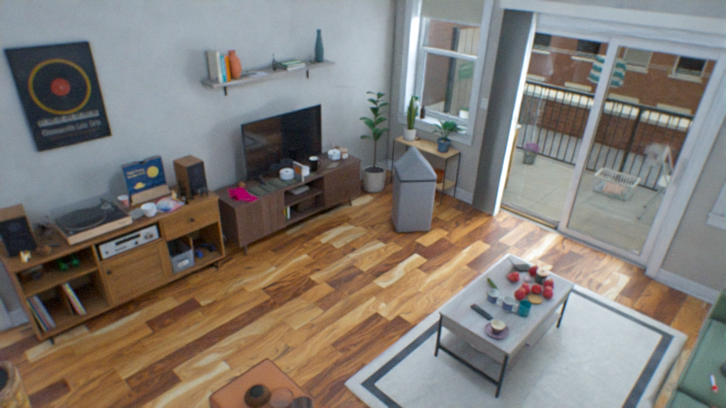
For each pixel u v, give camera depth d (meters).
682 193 3.989
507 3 4.345
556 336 3.707
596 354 3.555
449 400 3.157
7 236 3.064
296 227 5.005
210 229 4.274
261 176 4.731
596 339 3.692
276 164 4.691
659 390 3.280
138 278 3.732
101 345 3.493
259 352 3.479
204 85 4.055
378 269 4.404
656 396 3.235
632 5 3.788
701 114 3.821
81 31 3.253
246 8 4.073
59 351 3.431
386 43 5.503
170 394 3.138
